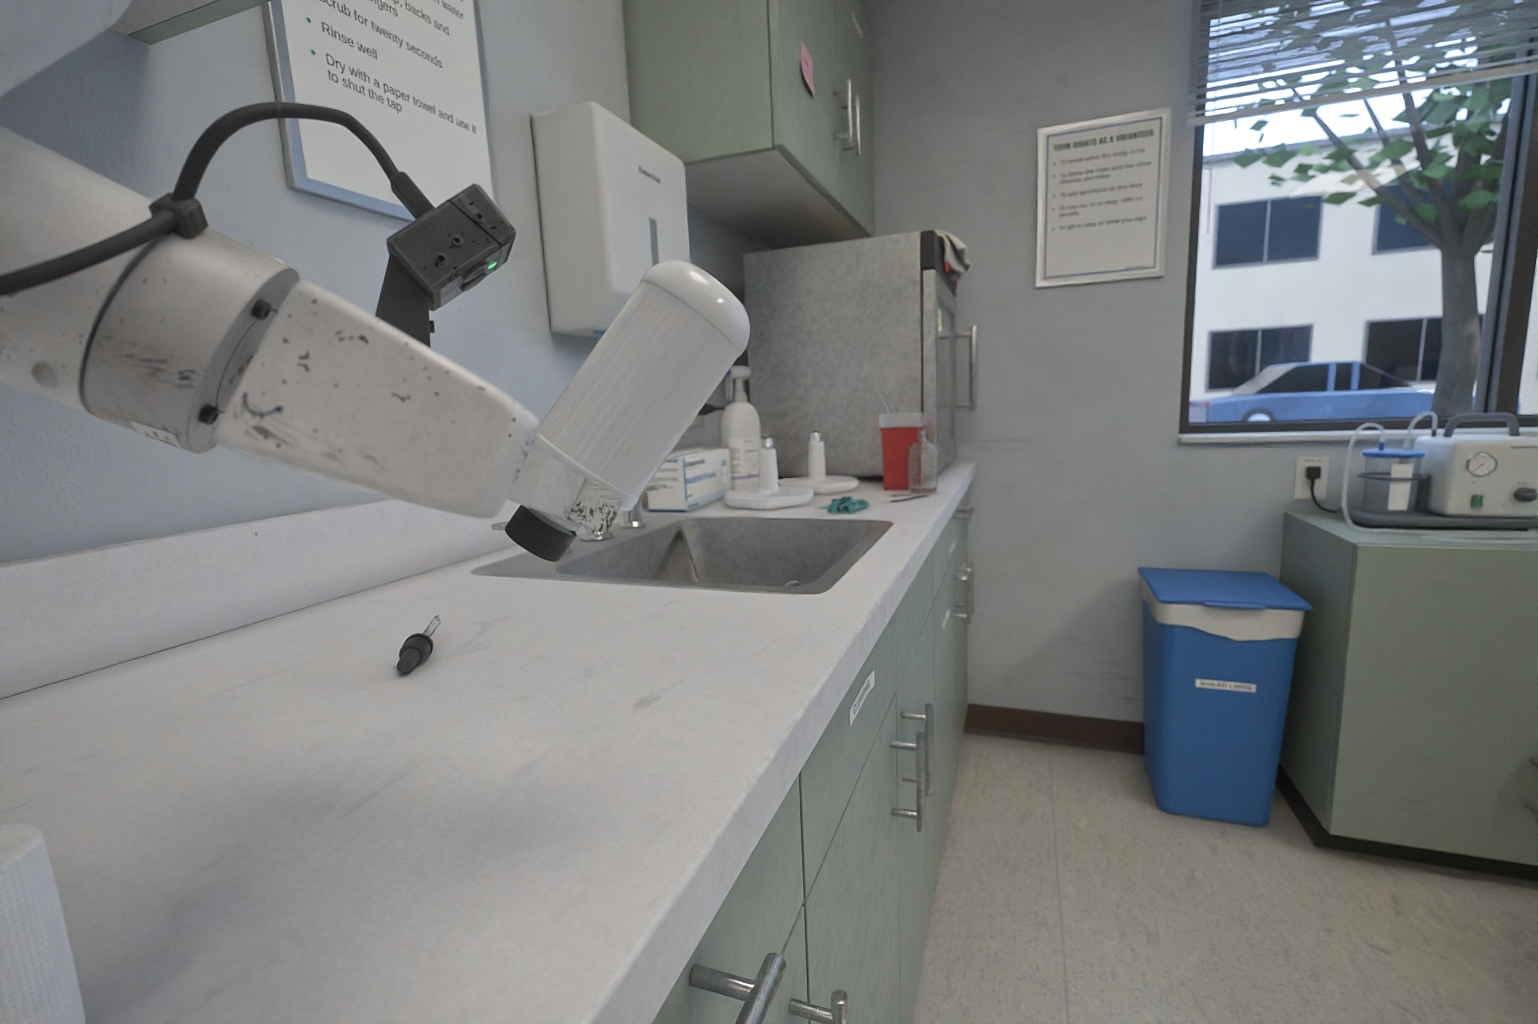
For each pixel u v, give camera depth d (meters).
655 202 1.173
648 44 1.286
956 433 2.067
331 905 0.273
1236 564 1.865
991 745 2.111
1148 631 1.816
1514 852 1.399
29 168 0.196
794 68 1.287
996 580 2.098
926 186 1.981
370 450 0.179
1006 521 2.058
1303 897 1.437
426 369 0.183
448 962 0.242
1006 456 2.027
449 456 0.186
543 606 0.681
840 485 1.415
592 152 1.025
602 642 0.568
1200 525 1.880
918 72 1.939
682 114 1.285
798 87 1.311
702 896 0.293
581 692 0.469
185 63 0.624
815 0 1.406
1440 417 1.765
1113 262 1.838
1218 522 1.863
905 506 1.214
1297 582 1.707
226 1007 0.227
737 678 0.482
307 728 0.431
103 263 0.197
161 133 0.608
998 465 2.040
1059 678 2.080
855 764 0.674
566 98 1.140
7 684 0.502
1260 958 1.289
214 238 0.222
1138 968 1.278
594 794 0.344
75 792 0.366
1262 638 1.574
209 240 0.220
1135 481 1.918
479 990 0.230
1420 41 1.546
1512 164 1.645
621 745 0.393
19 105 0.522
